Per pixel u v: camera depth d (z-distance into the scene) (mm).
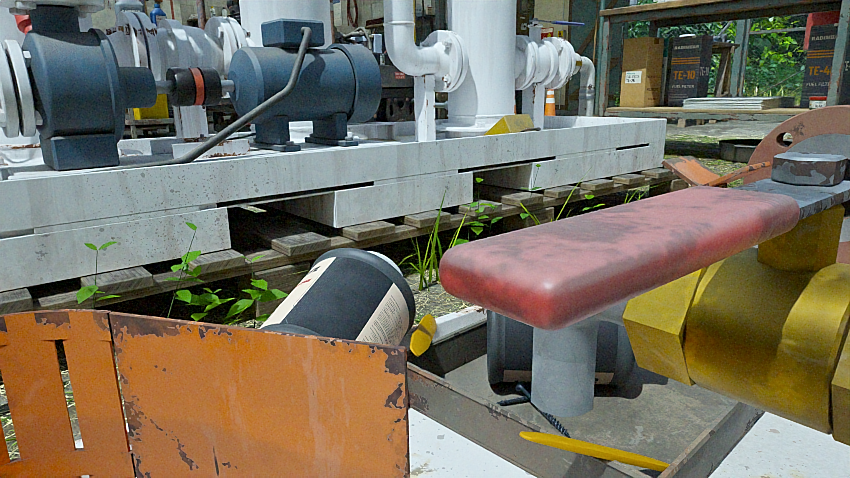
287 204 1388
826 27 2913
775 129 708
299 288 398
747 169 562
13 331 233
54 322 236
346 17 8822
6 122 891
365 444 210
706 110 3138
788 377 121
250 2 1416
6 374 236
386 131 2006
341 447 214
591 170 1770
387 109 3155
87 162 957
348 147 1243
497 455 367
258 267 1086
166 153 1152
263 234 1192
